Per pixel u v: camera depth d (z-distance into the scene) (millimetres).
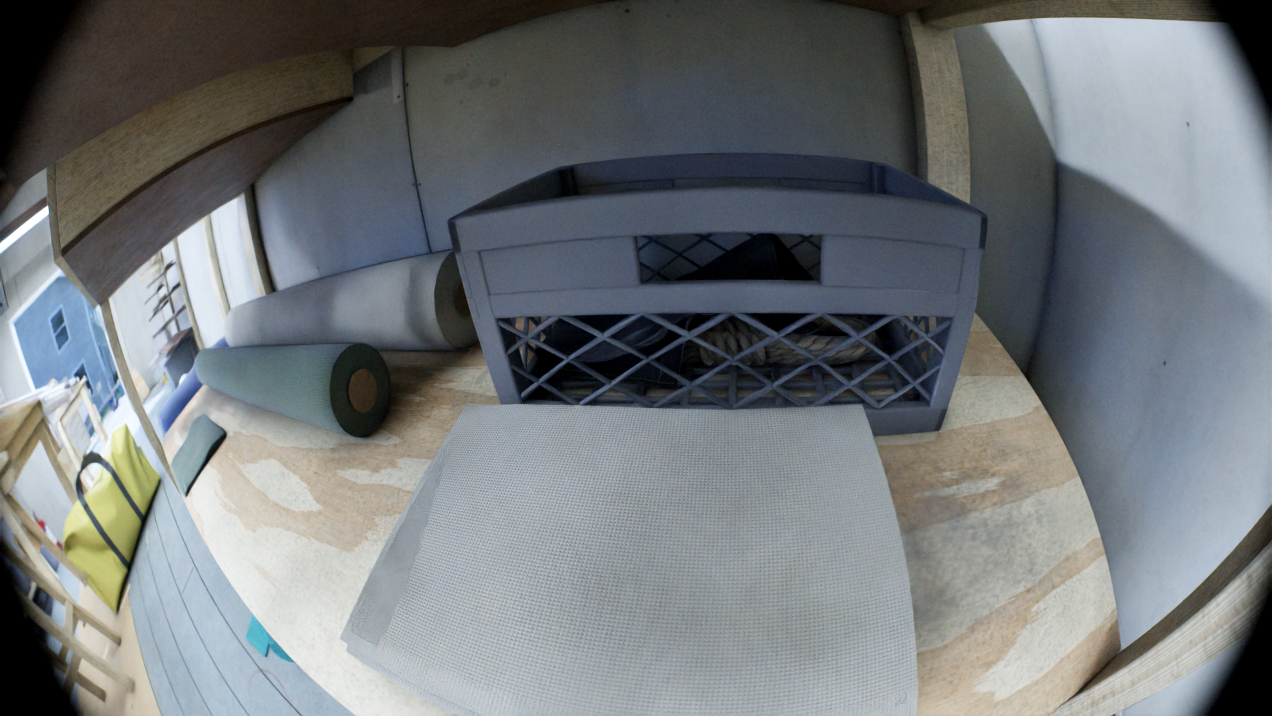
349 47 240
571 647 152
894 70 399
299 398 344
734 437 265
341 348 356
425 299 452
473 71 508
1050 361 485
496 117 551
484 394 438
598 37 465
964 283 233
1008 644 106
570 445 270
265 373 369
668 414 290
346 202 664
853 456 232
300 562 226
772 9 396
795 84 459
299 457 353
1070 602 89
